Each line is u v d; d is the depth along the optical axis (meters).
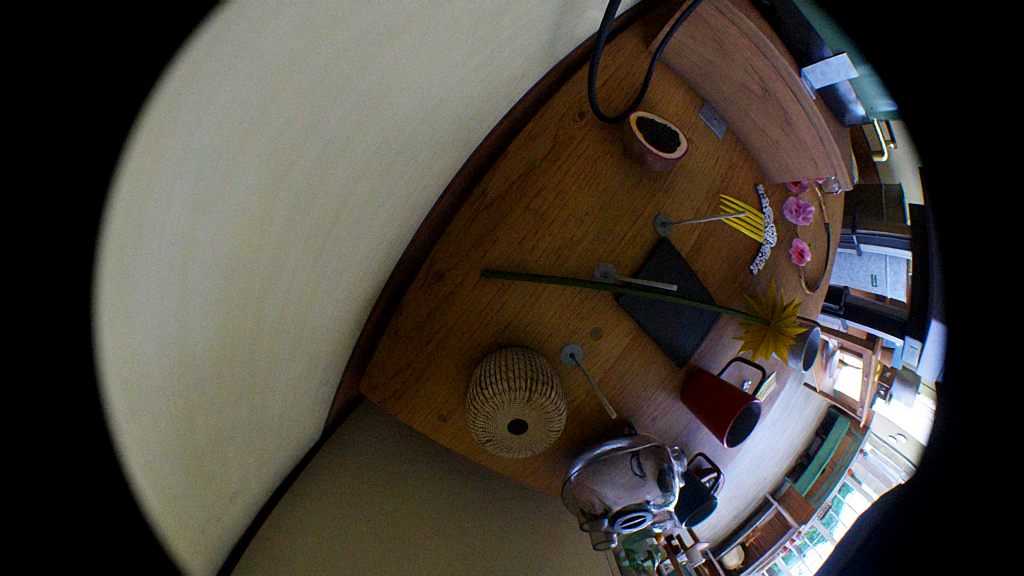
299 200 0.056
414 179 0.119
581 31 0.123
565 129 0.190
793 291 0.238
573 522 0.315
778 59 0.064
